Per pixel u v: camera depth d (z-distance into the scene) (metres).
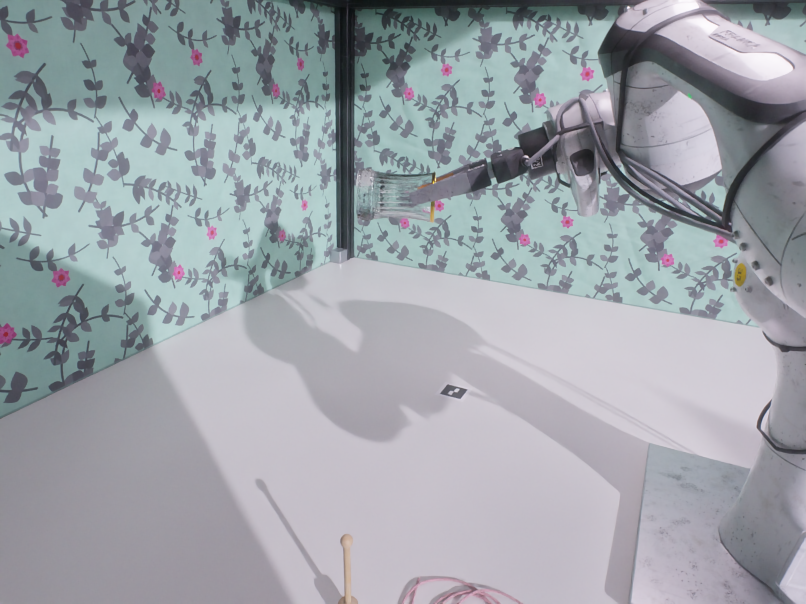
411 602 0.609
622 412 0.983
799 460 0.598
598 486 0.799
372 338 1.227
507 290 1.540
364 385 1.038
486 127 1.482
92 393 0.981
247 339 1.201
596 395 1.034
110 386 1.005
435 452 0.859
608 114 0.615
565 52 1.351
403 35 1.499
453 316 1.357
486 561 0.667
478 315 1.368
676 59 0.441
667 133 0.524
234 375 1.056
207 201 1.223
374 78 1.568
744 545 0.656
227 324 1.269
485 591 0.620
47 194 0.907
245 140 1.296
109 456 0.823
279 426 0.908
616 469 0.836
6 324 0.885
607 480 0.812
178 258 1.178
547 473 0.822
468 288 1.544
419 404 0.984
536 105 1.414
